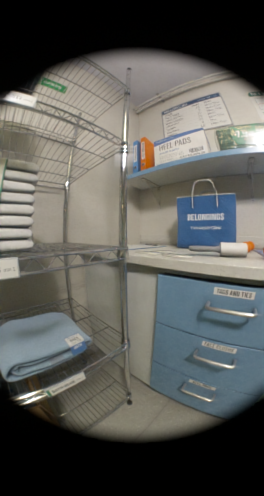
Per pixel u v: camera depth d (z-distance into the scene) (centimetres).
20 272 18.2
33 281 59.9
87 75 59.3
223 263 32.1
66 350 30.1
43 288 64.3
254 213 65.9
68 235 76.3
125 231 38.6
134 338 58.1
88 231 87.1
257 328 24.4
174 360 41.8
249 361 23.9
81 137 73.4
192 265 37.0
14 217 23.6
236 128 44.4
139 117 117.6
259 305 25.0
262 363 20.9
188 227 73.0
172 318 42.7
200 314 36.2
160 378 46.2
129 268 57.2
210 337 33.6
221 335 31.3
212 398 27.0
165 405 43.7
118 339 66.6
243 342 26.5
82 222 83.2
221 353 30.5
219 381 28.9
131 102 106.2
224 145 51.6
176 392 40.1
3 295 46.2
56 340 31.3
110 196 99.3
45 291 65.1
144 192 121.6
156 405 44.3
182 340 40.0
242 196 69.9
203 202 66.7
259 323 24.3
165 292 44.3
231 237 59.1
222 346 30.6
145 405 44.8
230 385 25.9
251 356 23.9
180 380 39.4
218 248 43.5
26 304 55.7
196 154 63.5
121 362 67.5
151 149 90.1
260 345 22.8
